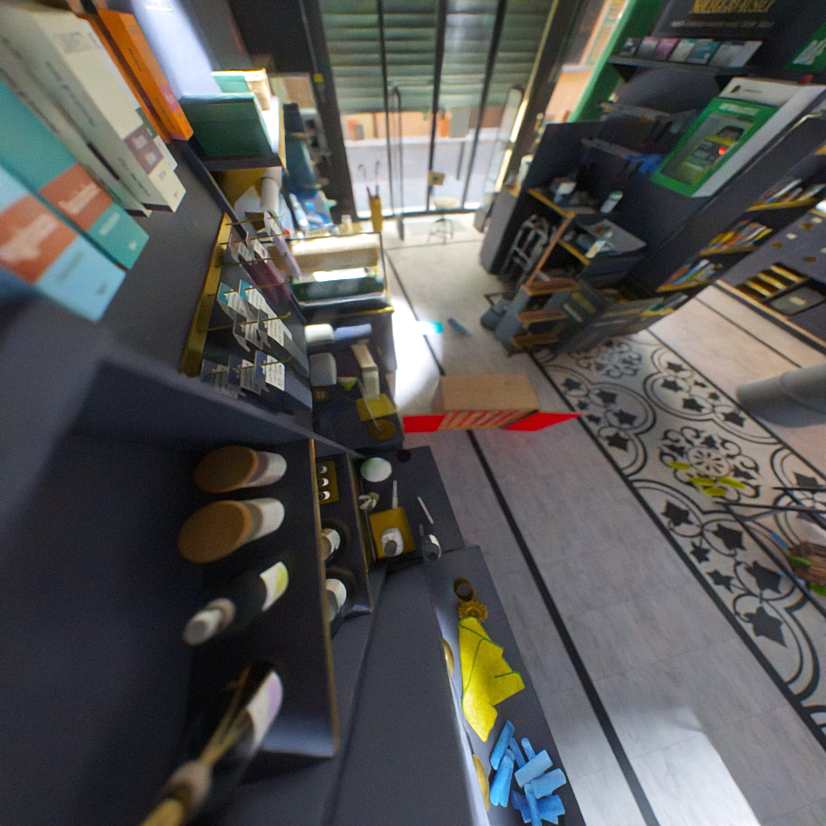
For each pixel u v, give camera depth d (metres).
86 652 0.205
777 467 1.732
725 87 1.183
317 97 2.516
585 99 2.520
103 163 0.317
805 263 2.252
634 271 1.898
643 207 1.690
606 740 1.073
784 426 1.898
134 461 0.283
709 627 1.274
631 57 1.404
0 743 0.157
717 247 1.579
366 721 0.314
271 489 0.385
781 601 1.332
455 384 1.420
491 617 0.749
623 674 1.182
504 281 2.944
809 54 1.009
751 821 0.965
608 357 2.297
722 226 1.384
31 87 0.253
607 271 1.841
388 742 0.284
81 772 0.185
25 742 0.166
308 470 0.401
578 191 2.072
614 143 1.749
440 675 0.362
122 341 0.319
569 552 1.453
